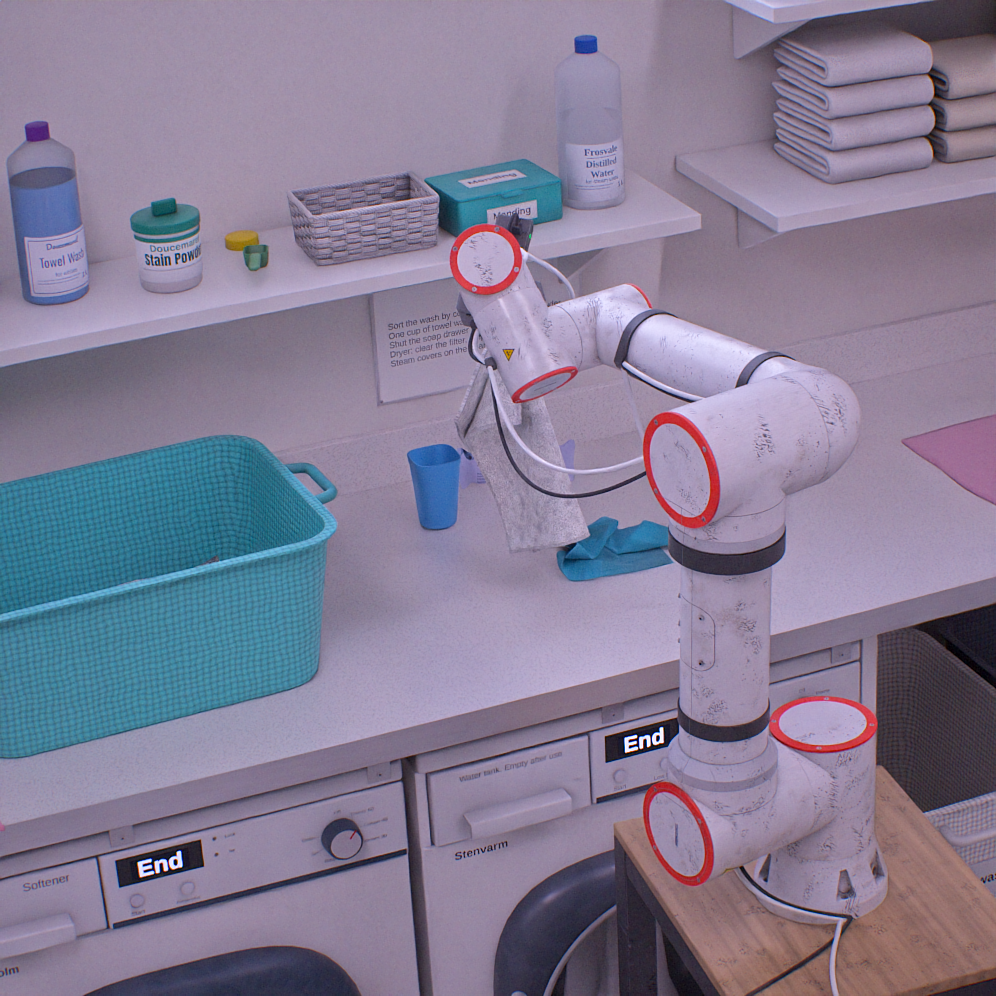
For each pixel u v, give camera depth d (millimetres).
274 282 3260
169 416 3491
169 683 3046
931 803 4061
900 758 4104
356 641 3233
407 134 3473
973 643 4077
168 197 3375
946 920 2821
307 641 3108
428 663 3173
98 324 3163
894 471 3597
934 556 3357
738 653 2623
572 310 2901
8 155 3269
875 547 3390
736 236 3729
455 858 3174
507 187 3374
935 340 3910
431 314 3580
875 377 3892
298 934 3127
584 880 3216
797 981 2737
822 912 2806
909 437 3696
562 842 3228
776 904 2790
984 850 3623
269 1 3328
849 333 3848
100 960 3033
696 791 2693
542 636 3220
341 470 3602
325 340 3539
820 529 3446
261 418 3546
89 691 3003
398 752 3043
